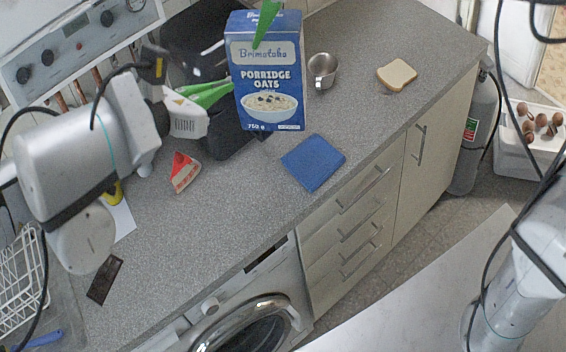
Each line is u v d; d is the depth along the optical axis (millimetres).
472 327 675
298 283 1259
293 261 1161
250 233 949
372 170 1204
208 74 922
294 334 1474
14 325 736
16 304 780
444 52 1353
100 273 863
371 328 747
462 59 1322
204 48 929
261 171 1074
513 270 512
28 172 343
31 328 355
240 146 1093
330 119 1184
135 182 1067
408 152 1334
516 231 464
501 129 1952
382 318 759
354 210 1248
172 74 1031
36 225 959
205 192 1037
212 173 1079
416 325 740
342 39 1437
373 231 1453
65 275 853
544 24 2187
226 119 1012
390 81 1253
